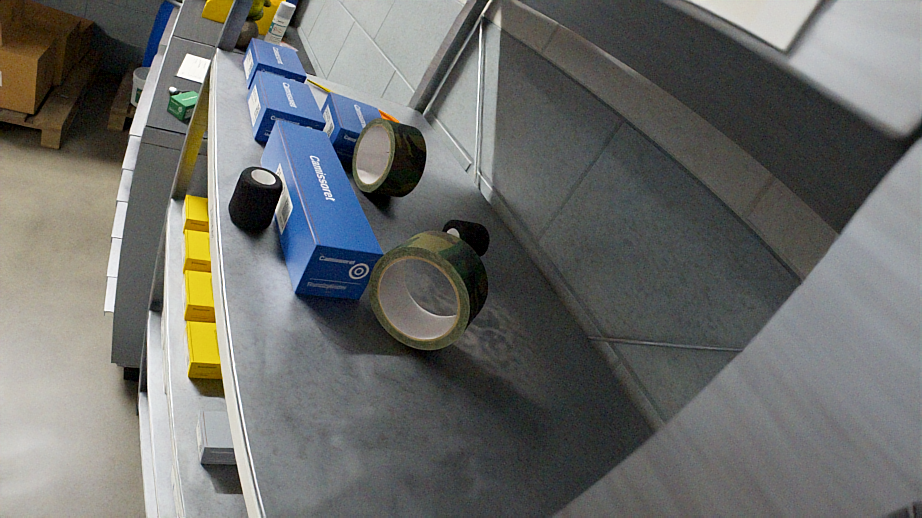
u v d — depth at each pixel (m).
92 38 2.685
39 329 1.374
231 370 0.354
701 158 0.604
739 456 0.079
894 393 0.060
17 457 1.071
